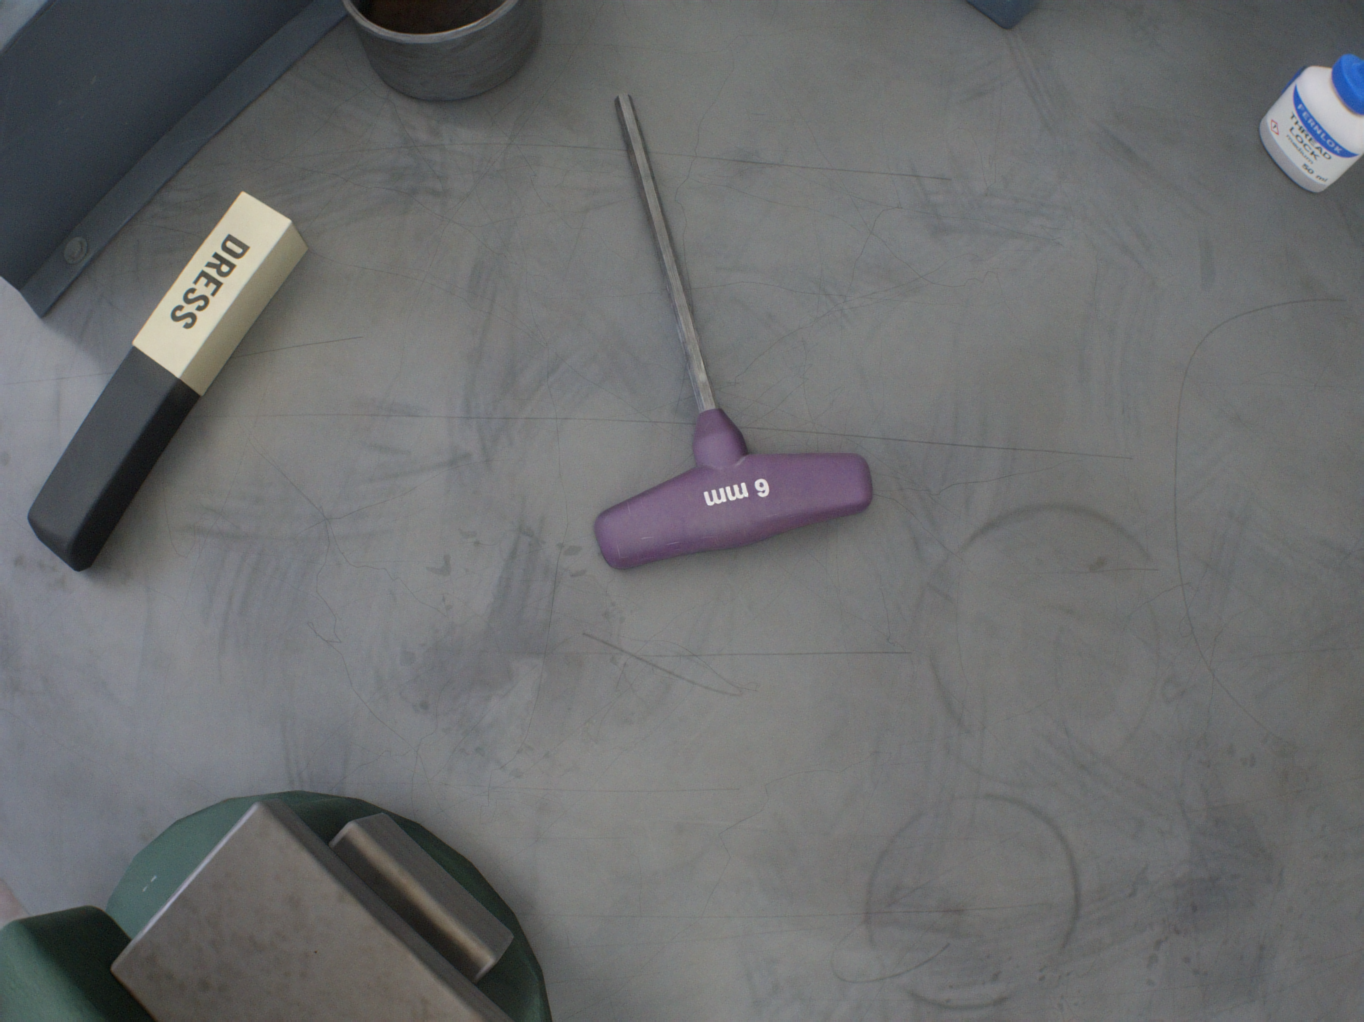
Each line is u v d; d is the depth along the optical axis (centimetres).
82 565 39.2
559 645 39.8
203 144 43.0
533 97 43.7
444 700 39.4
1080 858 38.6
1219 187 43.6
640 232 42.7
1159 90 44.5
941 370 41.8
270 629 39.7
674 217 42.8
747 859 38.6
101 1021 22.0
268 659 39.5
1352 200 43.9
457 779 38.9
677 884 38.4
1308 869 38.5
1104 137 43.9
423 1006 24.4
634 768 39.1
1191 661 40.0
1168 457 41.4
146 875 35.9
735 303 42.2
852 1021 37.5
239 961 24.4
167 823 38.3
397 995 24.4
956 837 38.8
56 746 38.7
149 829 38.3
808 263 42.5
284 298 42.0
